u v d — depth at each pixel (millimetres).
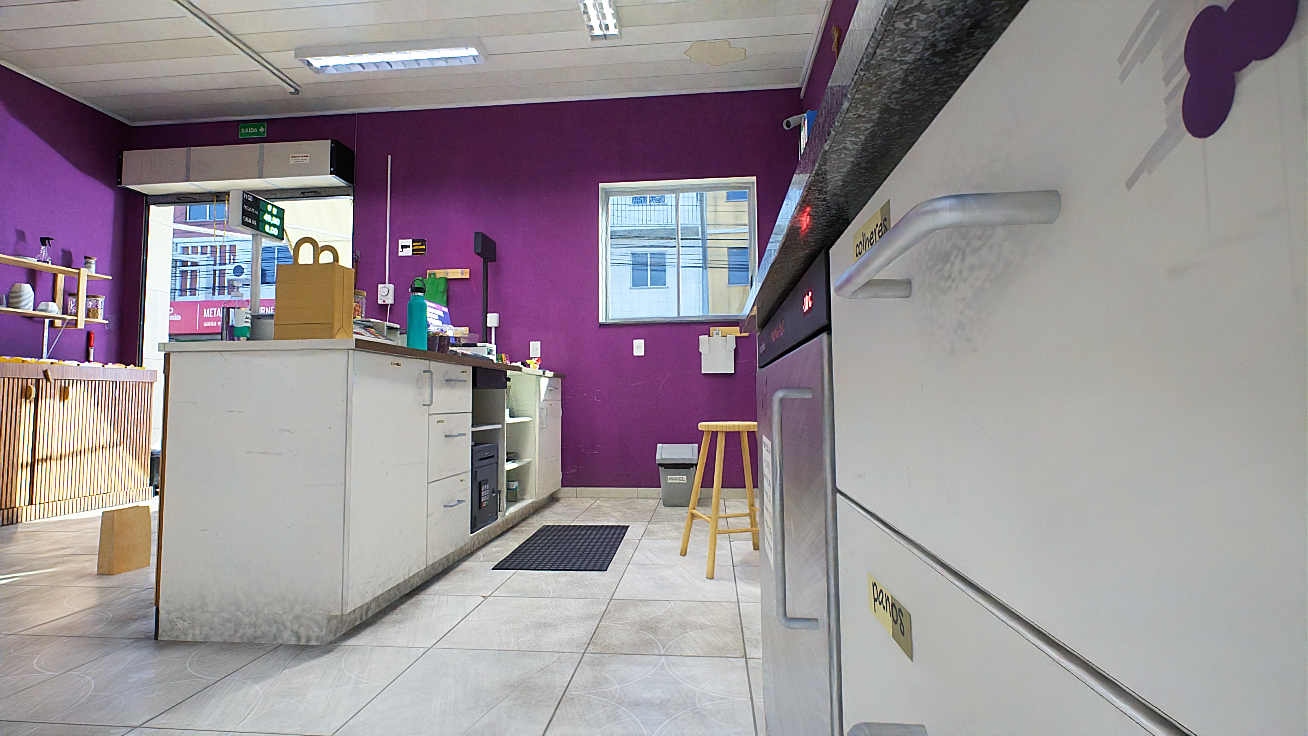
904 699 318
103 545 2543
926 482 281
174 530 1839
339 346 1804
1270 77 107
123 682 1546
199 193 4908
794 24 3766
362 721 1346
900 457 319
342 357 1822
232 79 4341
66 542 3133
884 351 345
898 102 292
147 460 4503
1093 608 159
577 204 4581
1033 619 189
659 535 3167
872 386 372
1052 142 174
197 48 3959
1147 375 138
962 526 241
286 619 1787
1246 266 112
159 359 5055
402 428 2105
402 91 4532
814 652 584
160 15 3619
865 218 382
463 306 4617
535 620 1959
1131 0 141
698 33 3849
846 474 447
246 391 1845
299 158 4569
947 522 257
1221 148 117
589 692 1474
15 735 1303
